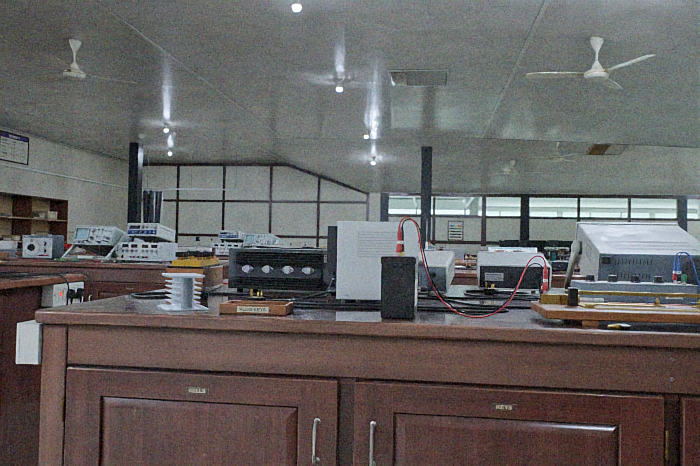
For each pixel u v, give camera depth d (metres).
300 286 1.879
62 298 2.526
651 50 5.309
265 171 14.925
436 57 6.278
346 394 1.262
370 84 7.391
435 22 5.293
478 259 2.266
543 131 9.318
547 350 1.205
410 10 5.033
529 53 6.047
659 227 2.091
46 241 4.456
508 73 6.806
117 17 5.307
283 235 14.803
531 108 8.123
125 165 14.970
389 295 1.295
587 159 11.716
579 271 4.036
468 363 1.224
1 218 10.657
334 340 1.261
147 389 1.298
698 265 1.760
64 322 1.323
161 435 1.290
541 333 1.189
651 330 1.193
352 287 1.612
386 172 13.042
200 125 10.235
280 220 14.845
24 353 1.340
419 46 5.941
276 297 1.745
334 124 9.922
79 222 13.050
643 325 1.269
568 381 1.198
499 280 2.161
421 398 1.221
